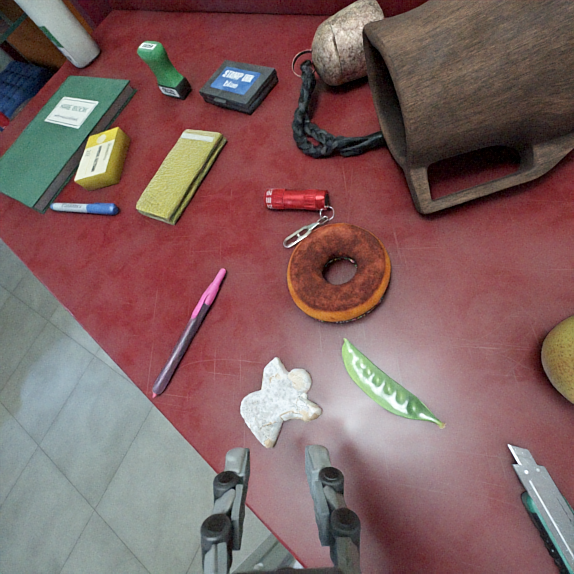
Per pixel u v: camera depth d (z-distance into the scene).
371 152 0.326
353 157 0.331
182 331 0.321
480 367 0.223
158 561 1.047
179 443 1.177
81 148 0.506
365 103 0.354
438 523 0.199
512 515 0.189
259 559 0.434
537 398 0.206
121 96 0.527
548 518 0.175
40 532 1.230
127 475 1.198
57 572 1.148
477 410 0.214
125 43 0.631
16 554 1.229
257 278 0.314
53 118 0.564
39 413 1.460
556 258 0.233
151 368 0.316
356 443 0.231
